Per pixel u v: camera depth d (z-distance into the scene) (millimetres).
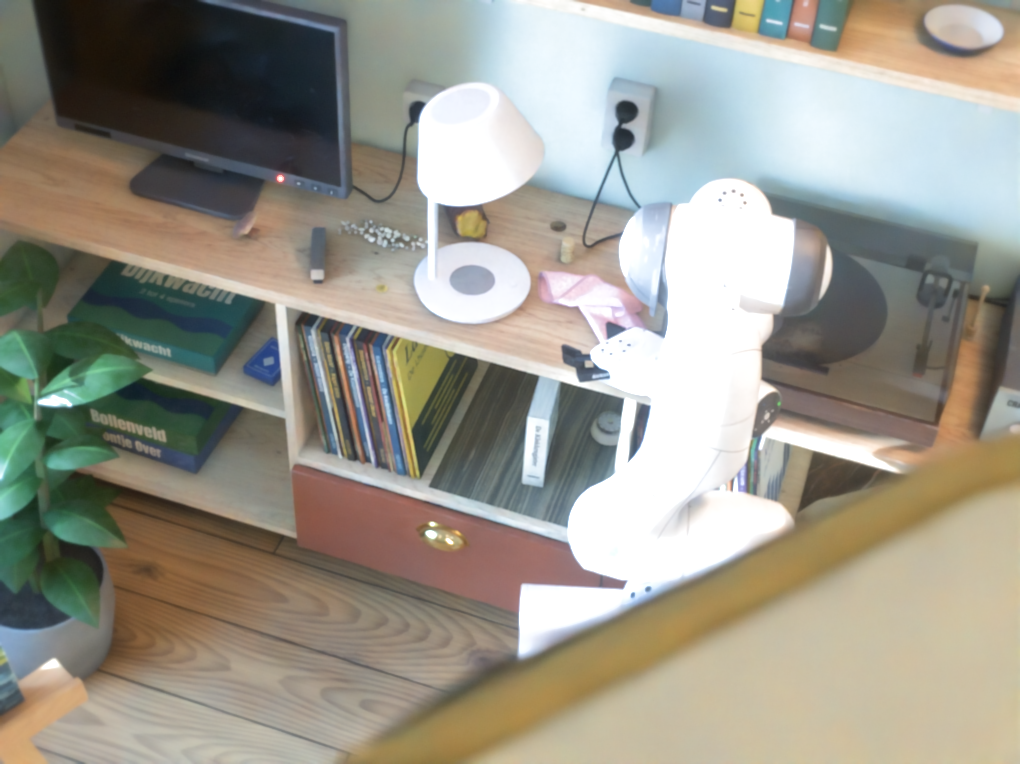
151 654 2786
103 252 2479
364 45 2567
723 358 1500
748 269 1526
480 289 2410
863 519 82
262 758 2645
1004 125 2273
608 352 2121
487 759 80
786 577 79
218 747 2656
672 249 1537
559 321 2391
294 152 2462
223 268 2444
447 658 2809
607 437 2766
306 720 2702
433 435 2726
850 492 2719
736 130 2437
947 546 94
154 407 2956
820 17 2002
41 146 2649
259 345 2793
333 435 2692
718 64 2364
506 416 2816
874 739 111
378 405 2590
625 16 2082
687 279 1536
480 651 2823
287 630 2837
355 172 2637
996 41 2022
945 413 2285
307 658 2795
